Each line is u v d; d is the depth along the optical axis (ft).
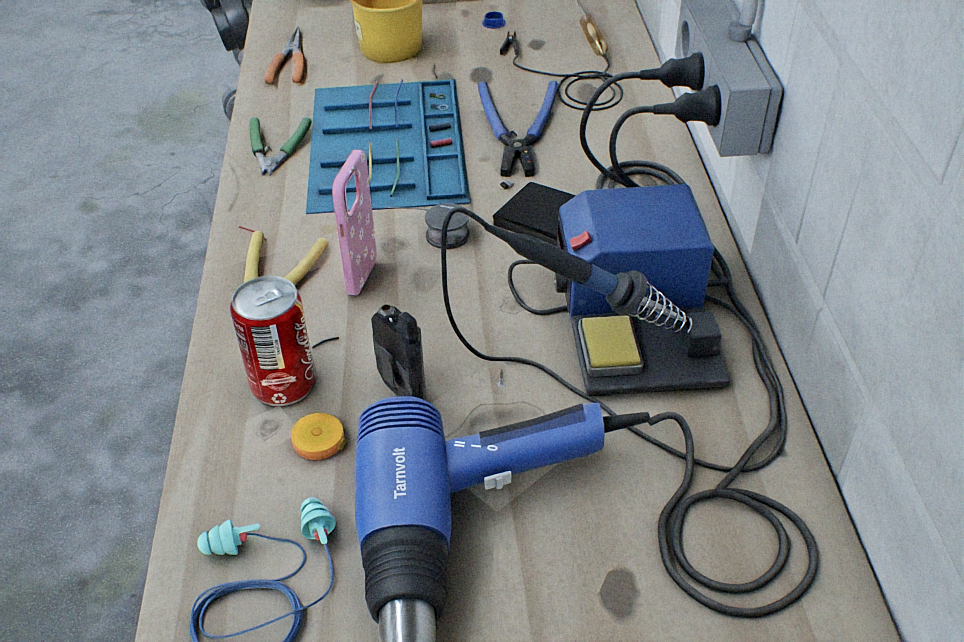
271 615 2.766
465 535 2.923
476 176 4.204
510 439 2.923
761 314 3.526
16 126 10.428
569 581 2.797
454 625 2.717
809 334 3.166
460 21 5.196
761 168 3.518
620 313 3.176
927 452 2.452
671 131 4.375
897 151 2.510
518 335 3.510
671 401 3.256
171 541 2.958
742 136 3.338
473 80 4.765
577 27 5.090
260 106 4.689
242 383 3.407
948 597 2.400
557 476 3.061
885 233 2.602
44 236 9.053
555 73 4.775
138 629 2.756
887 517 2.702
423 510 2.689
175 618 2.773
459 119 4.508
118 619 6.213
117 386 7.656
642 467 3.070
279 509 3.022
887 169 2.569
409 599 2.556
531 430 2.943
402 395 3.293
